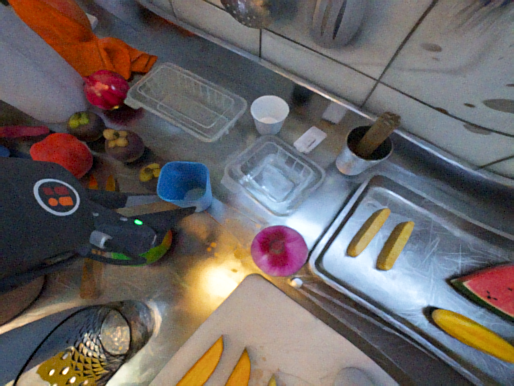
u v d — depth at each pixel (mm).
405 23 284
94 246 194
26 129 482
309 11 284
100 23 593
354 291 384
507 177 378
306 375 338
